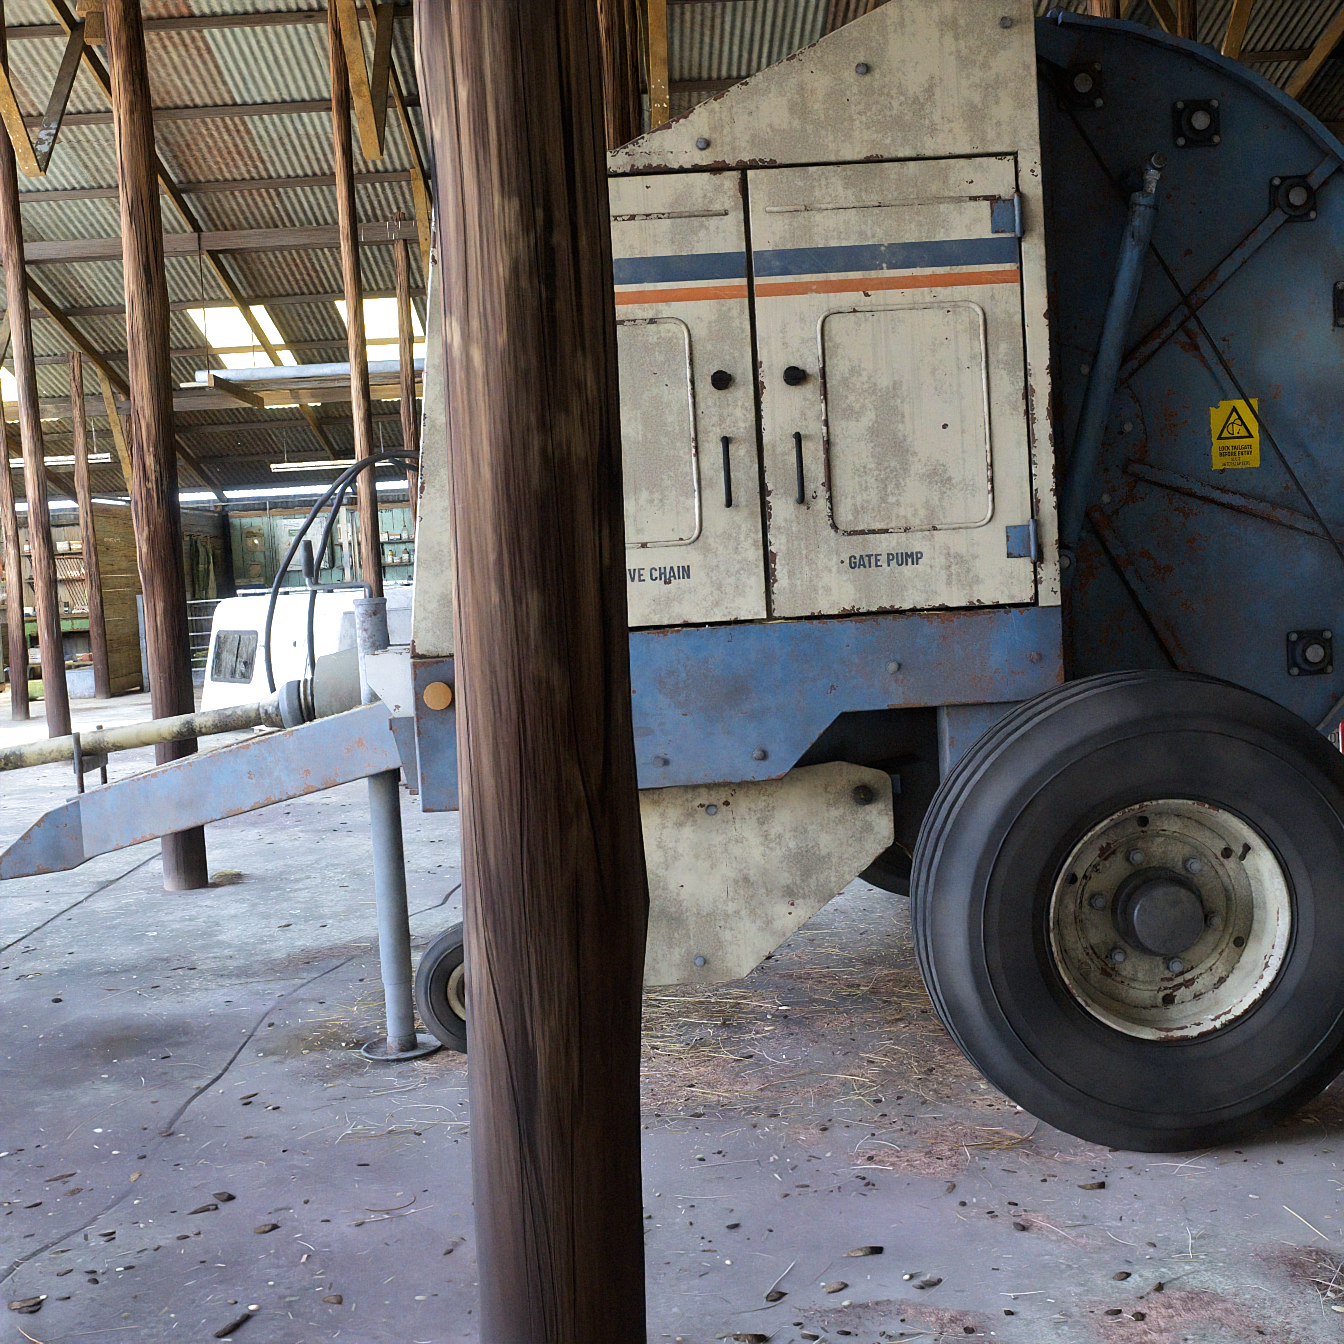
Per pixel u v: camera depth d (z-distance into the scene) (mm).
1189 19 10457
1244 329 3339
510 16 1133
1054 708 2809
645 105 13418
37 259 14555
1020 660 3111
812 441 3071
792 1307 2383
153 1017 4221
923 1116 3144
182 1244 2745
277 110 12957
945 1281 2437
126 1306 2518
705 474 3069
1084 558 3358
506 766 1174
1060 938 2880
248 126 13322
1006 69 3038
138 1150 3219
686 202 3037
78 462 16983
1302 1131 2950
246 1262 2655
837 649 3100
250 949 4945
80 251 14534
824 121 3035
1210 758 2772
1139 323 3332
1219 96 3308
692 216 3037
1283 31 12926
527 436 1149
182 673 5962
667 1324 2353
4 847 7283
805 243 3048
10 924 5544
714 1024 3855
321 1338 2372
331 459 21755
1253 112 3312
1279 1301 2309
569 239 1155
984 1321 2301
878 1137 3050
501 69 1134
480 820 1185
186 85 12662
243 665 13010
